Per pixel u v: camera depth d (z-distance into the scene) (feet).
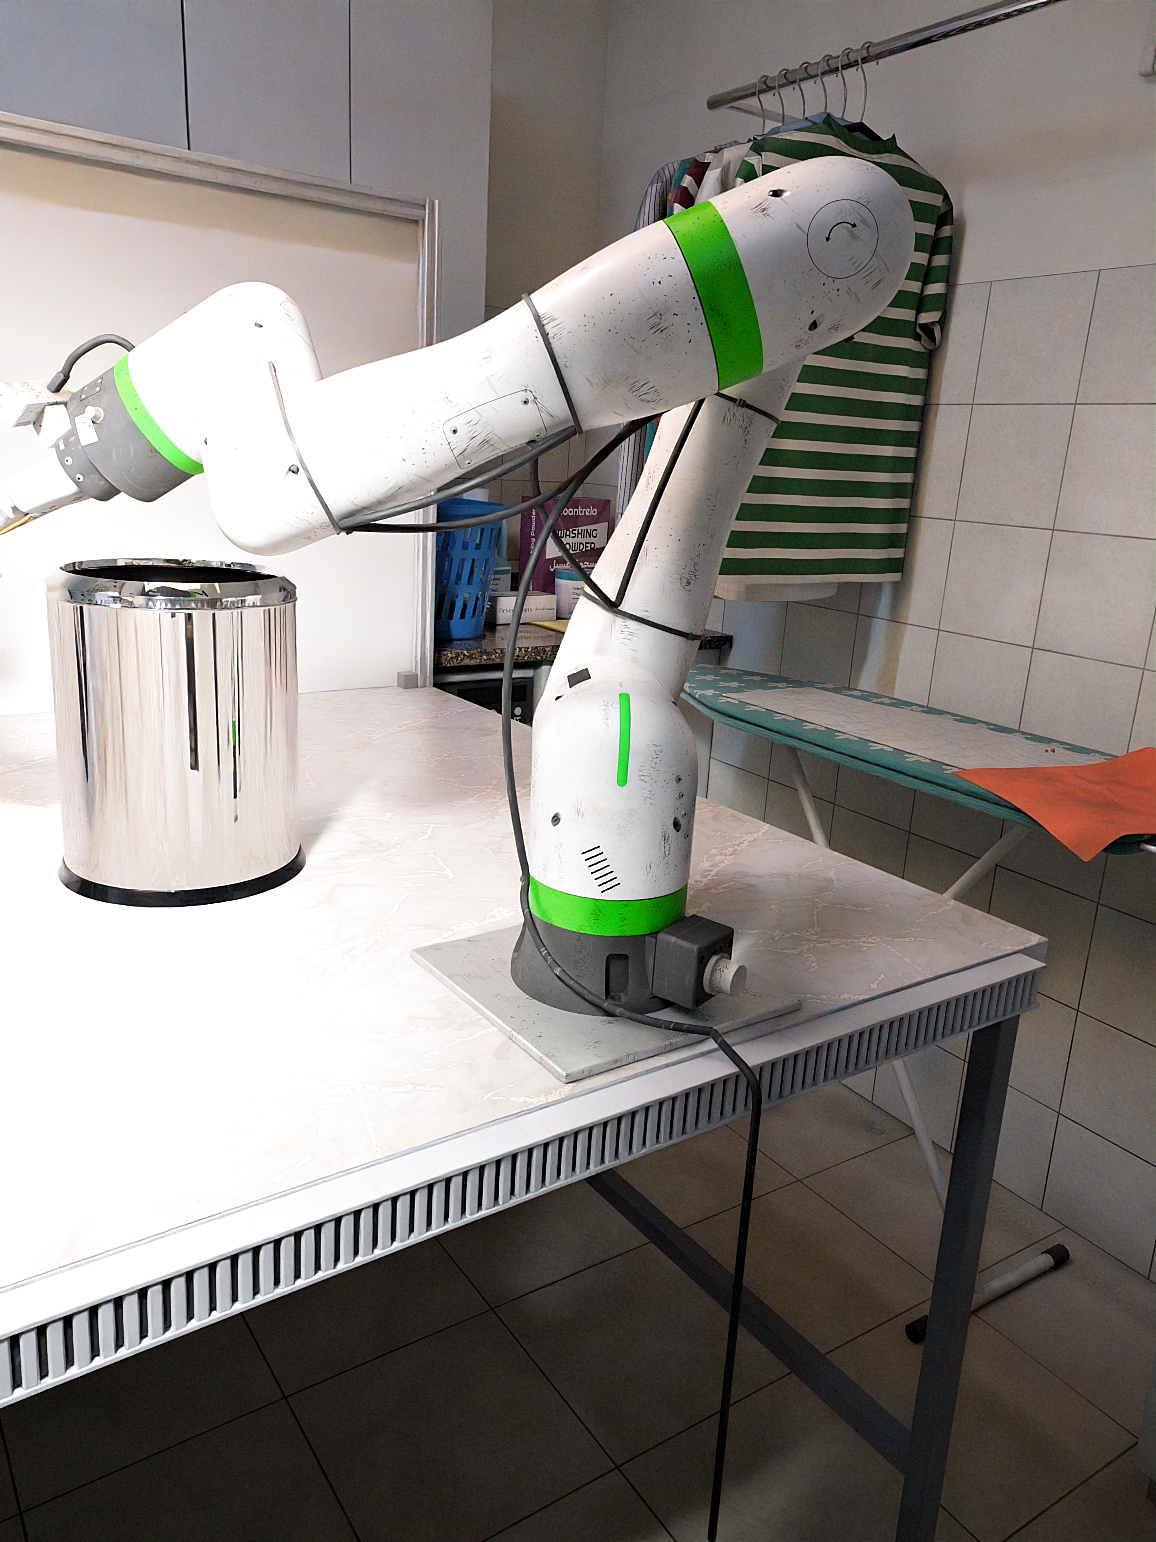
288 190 5.831
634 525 3.423
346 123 7.183
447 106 7.501
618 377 2.678
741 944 3.591
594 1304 6.010
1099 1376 5.770
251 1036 2.888
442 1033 2.952
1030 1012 6.897
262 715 3.646
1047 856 6.686
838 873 4.256
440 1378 5.494
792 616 8.153
